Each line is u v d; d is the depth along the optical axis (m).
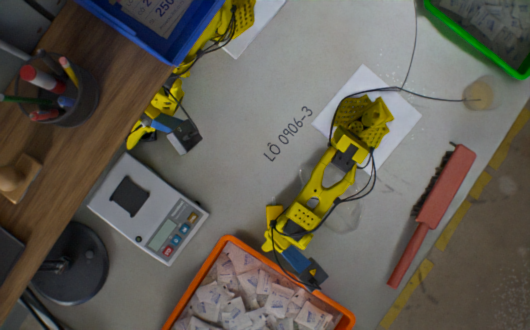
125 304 1.348
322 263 1.350
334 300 1.348
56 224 0.873
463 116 1.358
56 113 0.812
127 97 0.878
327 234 1.352
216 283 1.332
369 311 1.347
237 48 1.343
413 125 1.339
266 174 1.355
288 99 1.359
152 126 1.156
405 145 1.356
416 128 1.357
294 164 1.355
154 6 0.873
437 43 1.362
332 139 1.235
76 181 0.875
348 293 1.348
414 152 1.356
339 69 1.360
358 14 1.364
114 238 1.351
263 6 1.345
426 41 1.362
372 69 1.361
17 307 1.874
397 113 1.339
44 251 0.872
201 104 1.358
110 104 0.877
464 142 1.357
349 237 1.351
